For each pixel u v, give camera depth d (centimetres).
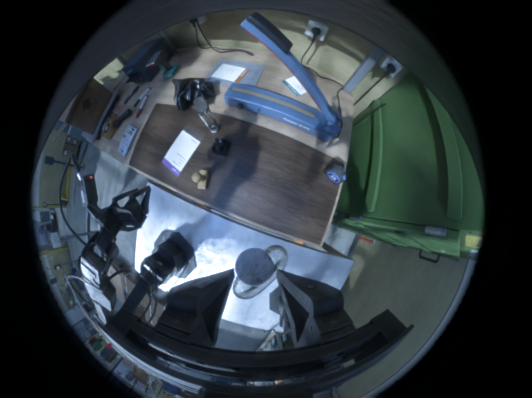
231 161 44.8
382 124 40.5
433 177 15.2
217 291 7.6
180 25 28.8
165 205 47.4
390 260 72.9
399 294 46.8
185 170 44.3
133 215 16.2
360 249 117.3
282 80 46.8
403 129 27.8
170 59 46.2
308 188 45.2
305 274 48.1
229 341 125.7
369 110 51.4
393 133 33.7
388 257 76.6
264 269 8.7
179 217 47.5
